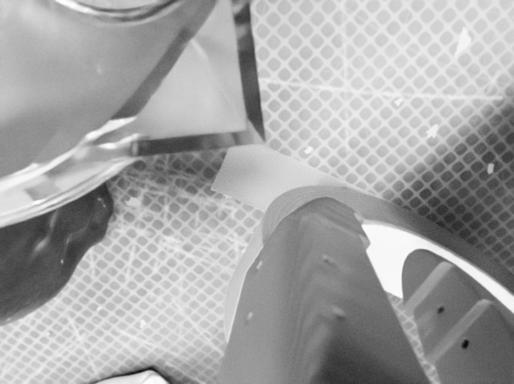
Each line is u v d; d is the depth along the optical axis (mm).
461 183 181
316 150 175
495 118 171
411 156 176
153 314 207
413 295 84
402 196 183
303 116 170
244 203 184
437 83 165
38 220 138
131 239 191
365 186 182
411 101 168
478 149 176
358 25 157
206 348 215
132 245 192
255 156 176
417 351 217
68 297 202
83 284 200
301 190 154
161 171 178
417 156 176
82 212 158
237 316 56
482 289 76
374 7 154
